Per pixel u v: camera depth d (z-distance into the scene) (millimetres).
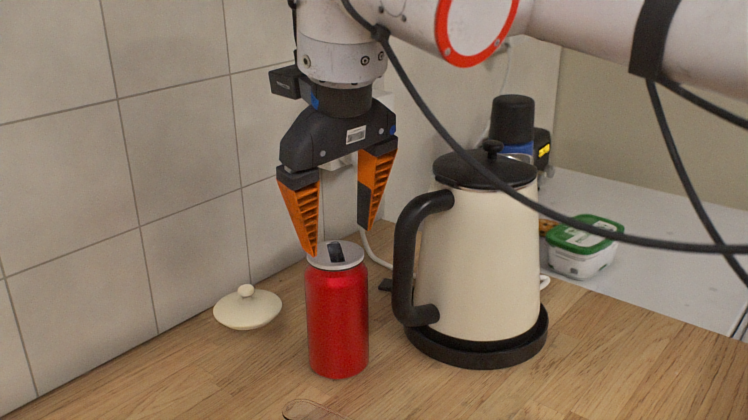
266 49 830
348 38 519
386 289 838
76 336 725
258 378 738
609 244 1045
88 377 742
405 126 1123
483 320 736
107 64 672
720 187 1399
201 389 722
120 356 777
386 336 811
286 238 950
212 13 754
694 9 393
